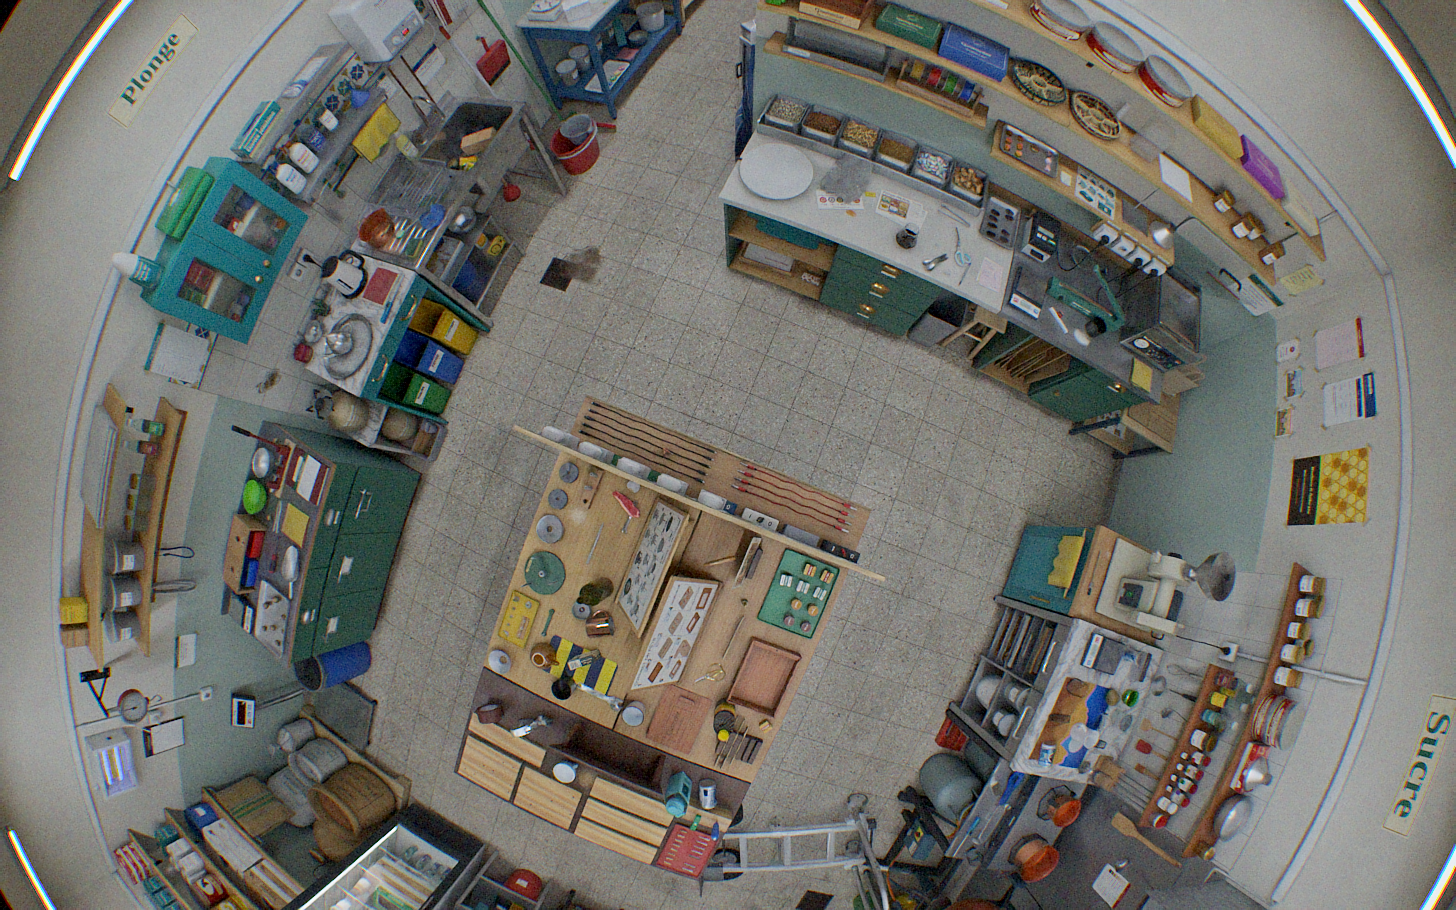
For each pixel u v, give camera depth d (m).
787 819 2.541
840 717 2.614
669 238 2.906
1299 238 1.076
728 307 2.858
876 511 2.738
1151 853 1.218
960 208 1.991
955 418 2.795
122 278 0.781
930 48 1.253
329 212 1.702
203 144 0.893
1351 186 0.678
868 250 1.977
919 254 1.975
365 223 1.909
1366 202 0.659
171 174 0.816
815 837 2.525
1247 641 1.311
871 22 1.276
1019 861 1.656
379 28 1.222
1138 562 1.886
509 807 2.529
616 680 1.810
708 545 1.867
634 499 1.884
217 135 0.935
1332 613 0.916
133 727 0.976
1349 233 0.831
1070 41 0.949
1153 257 1.574
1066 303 1.944
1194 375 2.057
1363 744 0.545
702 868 1.704
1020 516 2.735
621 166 2.969
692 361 2.823
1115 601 1.856
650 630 1.544
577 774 1.763
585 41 2.264
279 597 1.781
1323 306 1.198
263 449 1.804
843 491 2.749
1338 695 0.752
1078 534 2.112
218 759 1.609
